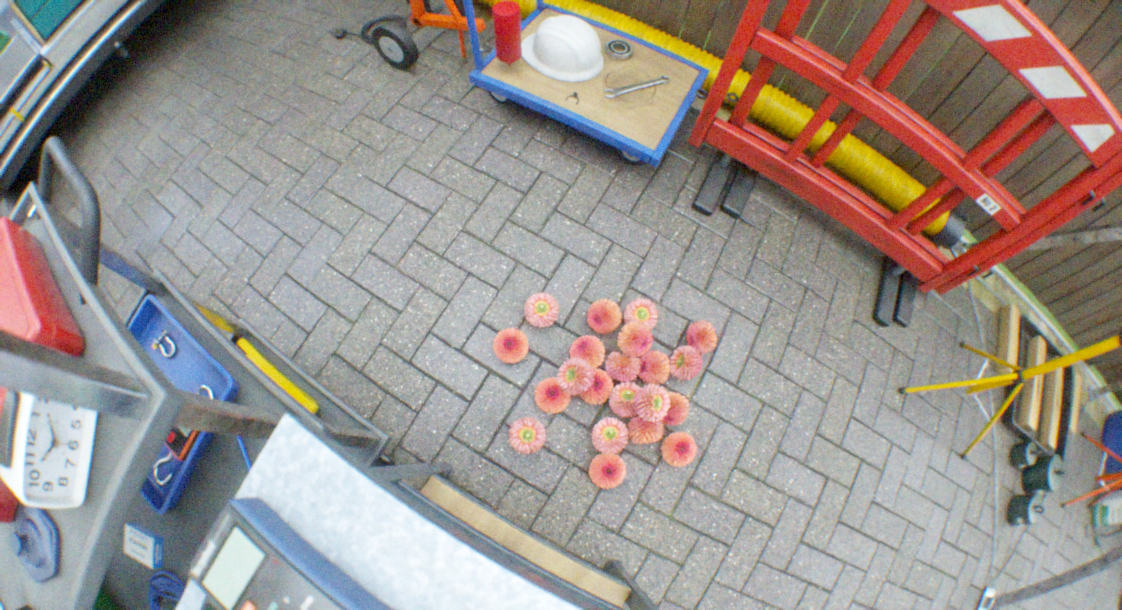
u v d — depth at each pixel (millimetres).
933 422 1137
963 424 1129
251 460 630
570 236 1338
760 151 1237
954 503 1034
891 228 1134
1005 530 970
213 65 1641
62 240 357
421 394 1179
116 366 332
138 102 1594
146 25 1841
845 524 1048
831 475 1098
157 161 1453
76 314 348
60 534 263
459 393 1183
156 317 704
